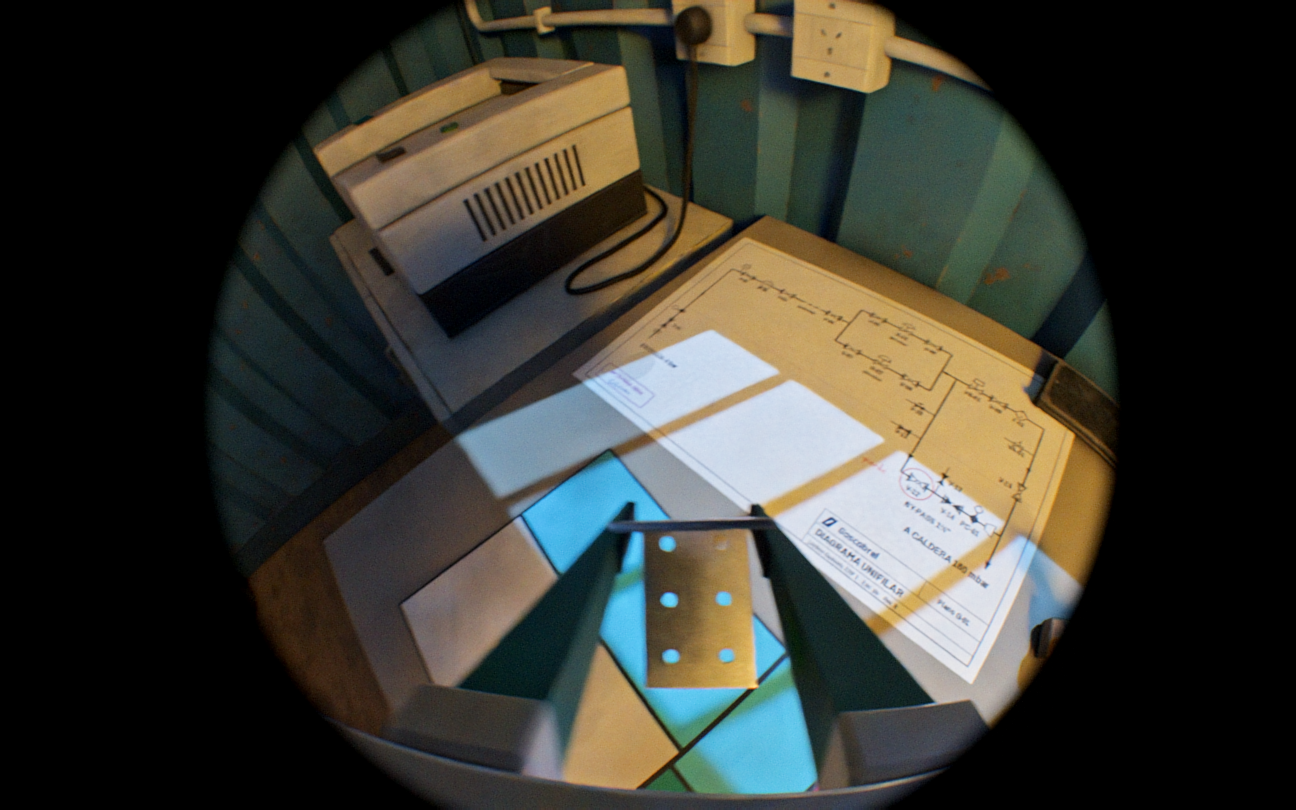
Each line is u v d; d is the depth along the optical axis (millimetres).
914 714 51
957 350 377
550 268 563
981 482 301
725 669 135
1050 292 358
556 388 409
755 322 428
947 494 300
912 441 329
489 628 284
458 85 569
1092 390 317
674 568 146
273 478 1034
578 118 457
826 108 420
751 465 335
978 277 412
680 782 219
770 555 112
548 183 483
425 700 55
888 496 306
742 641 137
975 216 353
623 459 353
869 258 472
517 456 368
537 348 488
